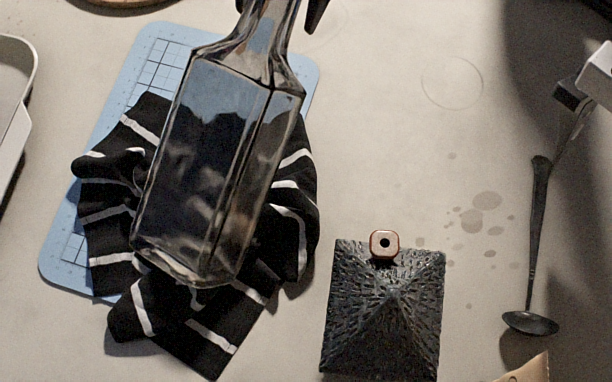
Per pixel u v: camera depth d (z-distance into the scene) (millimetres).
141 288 566
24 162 626
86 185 614
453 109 646
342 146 632
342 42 671
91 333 572
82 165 598
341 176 622
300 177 592
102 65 662
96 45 670
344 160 627
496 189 618
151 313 563
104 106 643
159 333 562
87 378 558
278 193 584
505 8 687
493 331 573
